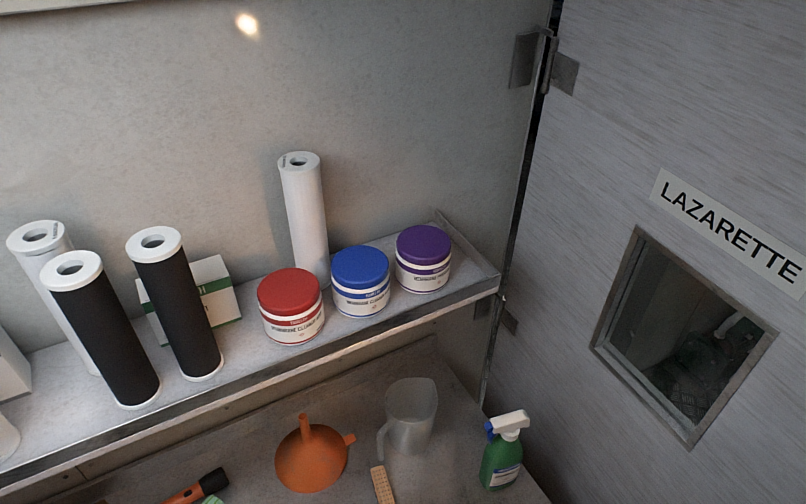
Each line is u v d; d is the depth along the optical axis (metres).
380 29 0.822
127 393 0.748
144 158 0.759
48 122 0.671
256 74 0.767
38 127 0.669
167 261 0.659
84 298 0.625
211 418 1.173
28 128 0.664
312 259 0.918
